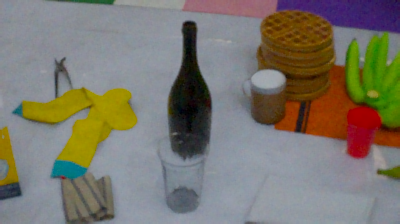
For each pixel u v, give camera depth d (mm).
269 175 1280
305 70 1464
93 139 1402
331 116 1471
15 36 1820
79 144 1393
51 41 1790
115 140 1428
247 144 1406
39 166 1361
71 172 1329
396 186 1277
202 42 1760
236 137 1426
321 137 1417
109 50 1741
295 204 1192
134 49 1742
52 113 1505
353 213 1131
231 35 1791
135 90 1584
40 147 1413
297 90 1505
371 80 1493
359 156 1346
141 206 1259
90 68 1670
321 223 1129
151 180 1320
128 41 1777
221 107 1519
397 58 1467
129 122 1475
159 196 1281
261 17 1867
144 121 1482
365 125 1363
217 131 1446
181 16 1887
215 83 1601
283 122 1458
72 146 1389
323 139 1411
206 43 1755
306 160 1356
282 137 1422
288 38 1472
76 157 1362
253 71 1641
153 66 1670
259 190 1252
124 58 1706
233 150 1391
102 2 1966
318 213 1155
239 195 1277
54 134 1450
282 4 1931
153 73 1644
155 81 1614
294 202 1196
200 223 1217
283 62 1473
